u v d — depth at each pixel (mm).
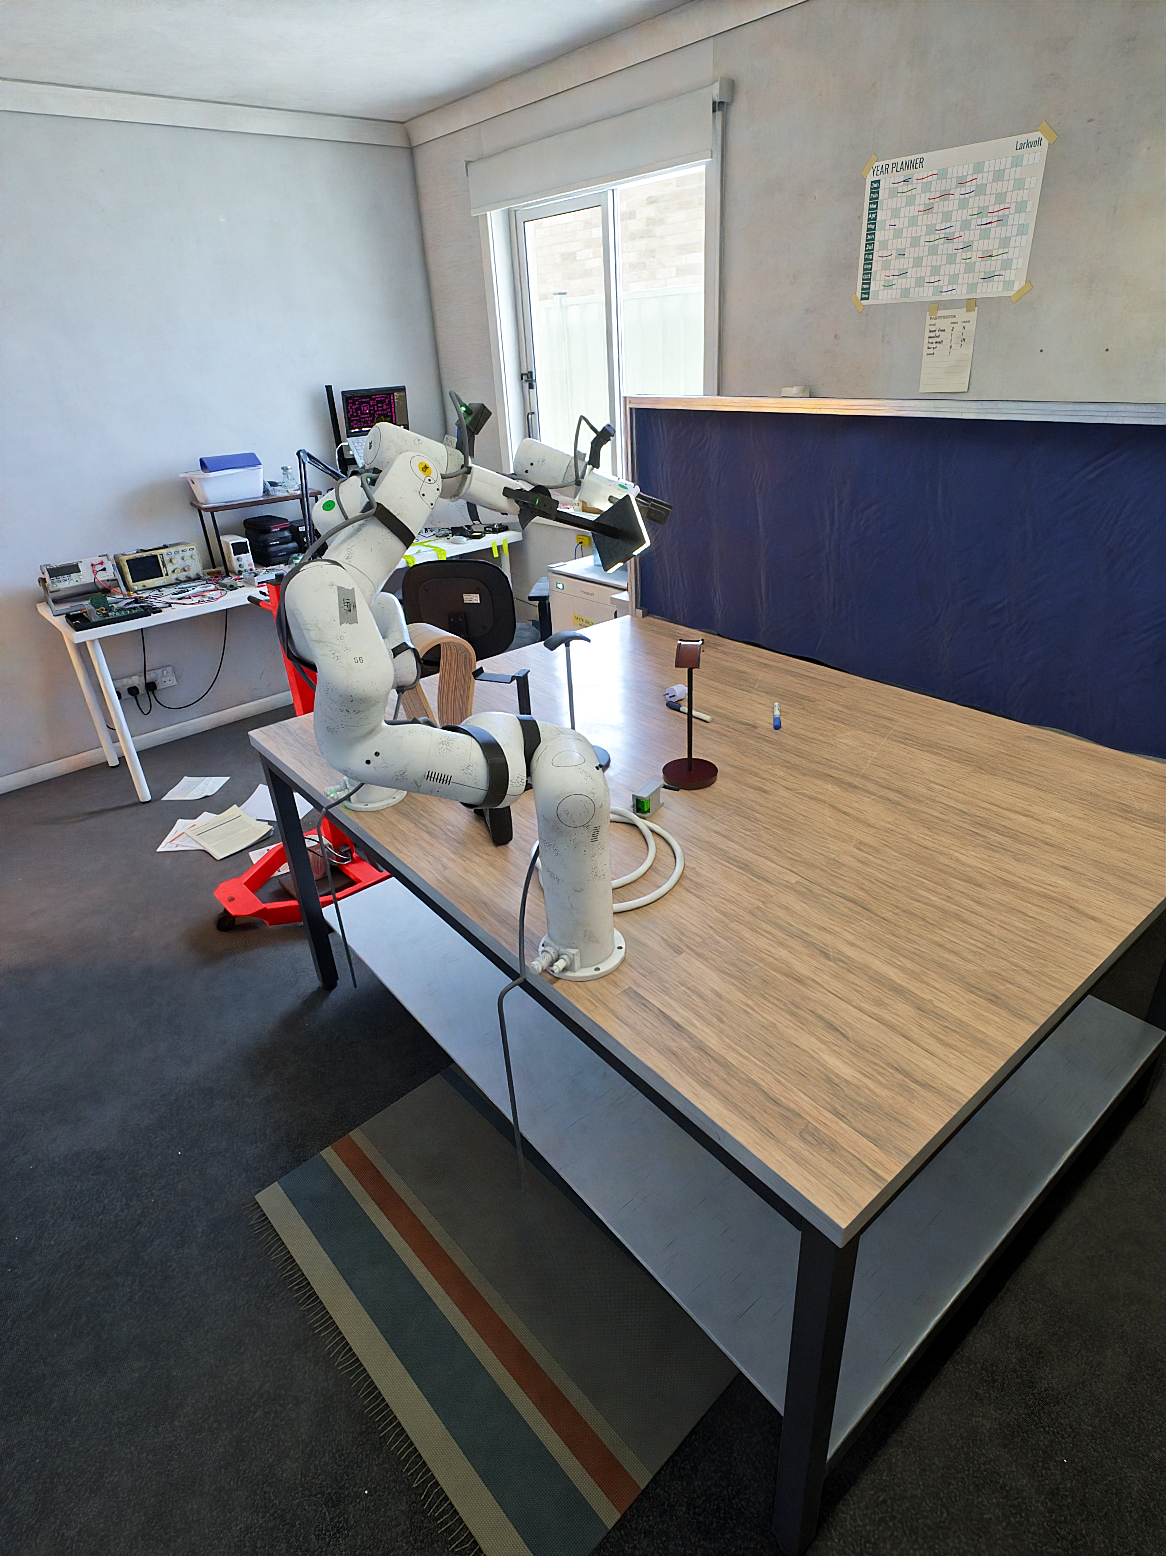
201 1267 1646
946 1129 941
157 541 3634
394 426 1204
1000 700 1858
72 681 3588
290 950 2503
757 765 1710
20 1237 1724
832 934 1228
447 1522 1269
